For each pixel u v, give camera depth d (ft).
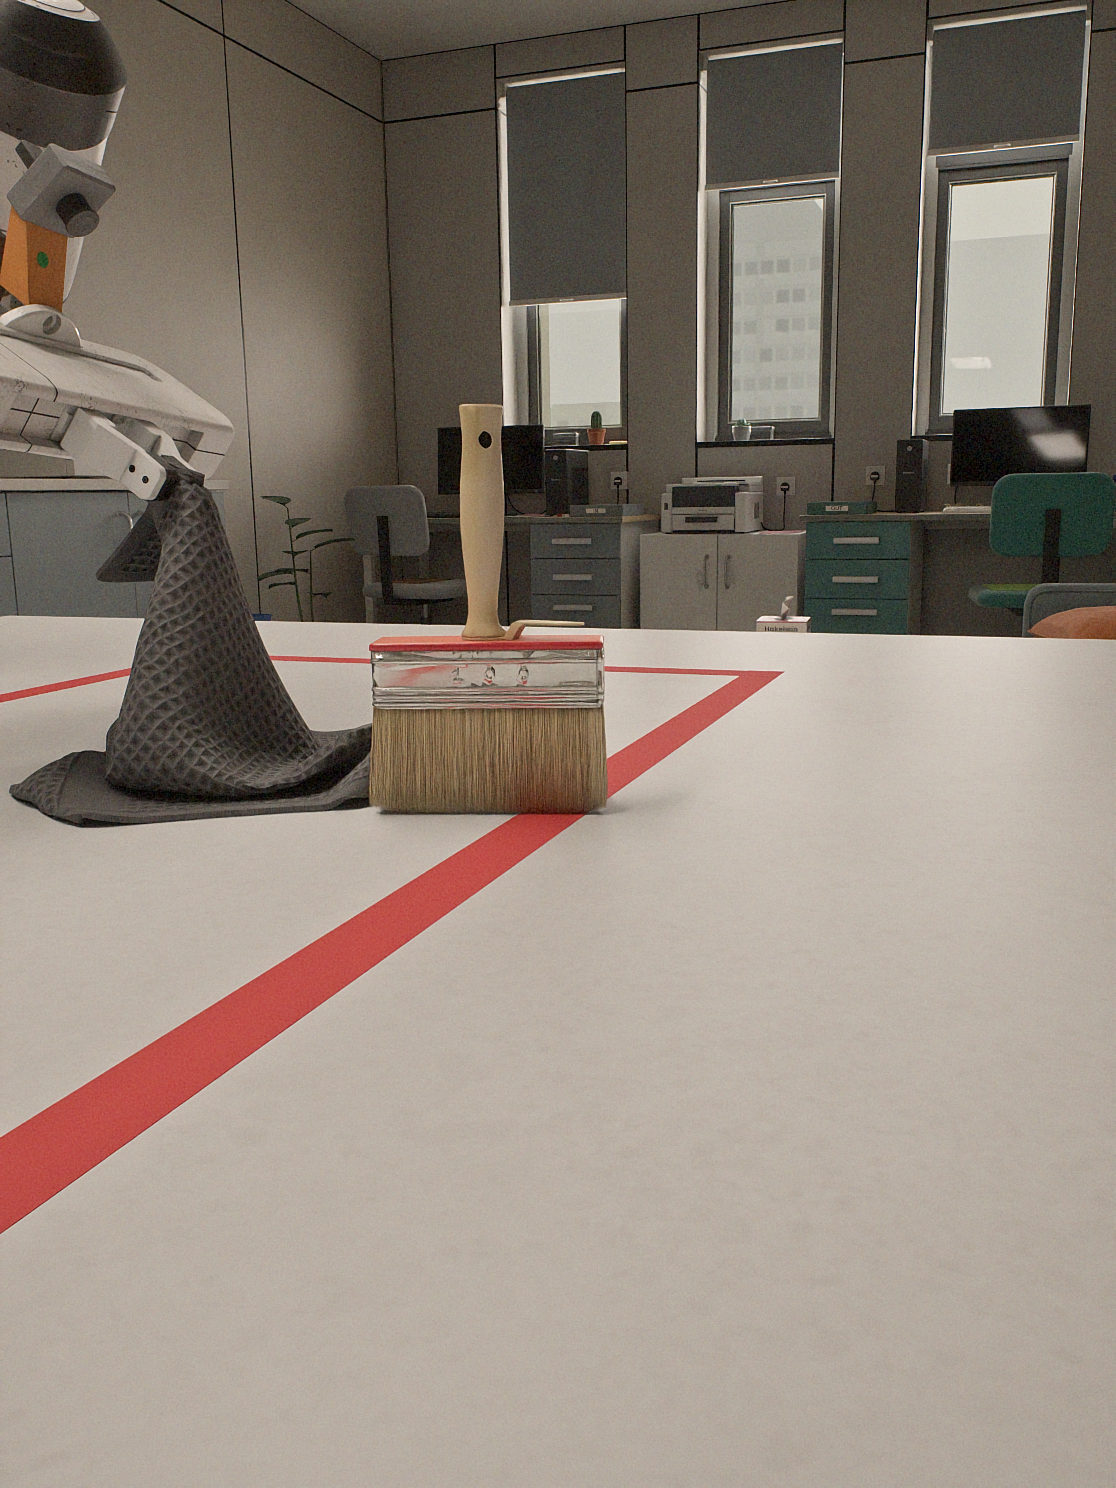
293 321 18.181
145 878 1.547
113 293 14.682
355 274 19.714
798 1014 1.116
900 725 2.473
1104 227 17.059
